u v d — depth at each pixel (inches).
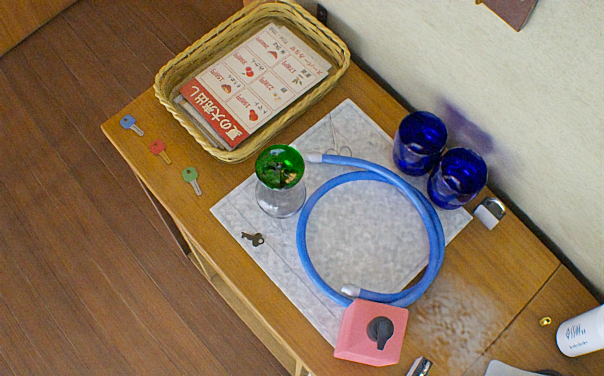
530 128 32.42
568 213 34.41
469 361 34.68
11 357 68.33
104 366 68.46
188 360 69.08
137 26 88.00
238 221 37.91
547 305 36.00
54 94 83.26
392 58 39.75
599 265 34.81
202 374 68.46
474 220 38.25
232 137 39.49
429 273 35.59
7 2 78.64
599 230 32.68
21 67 85.26
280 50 42.26
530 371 34.36
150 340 69.91
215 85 41.06
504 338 35.21
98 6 89.74
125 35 87.34
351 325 30.50
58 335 69.74
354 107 41.20
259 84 41.12
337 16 41.75
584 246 35.04
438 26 33.22
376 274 36.66
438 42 34.30
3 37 83.16
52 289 72.03
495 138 36.05
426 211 37.37
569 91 27.71
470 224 38.14
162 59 85.53
